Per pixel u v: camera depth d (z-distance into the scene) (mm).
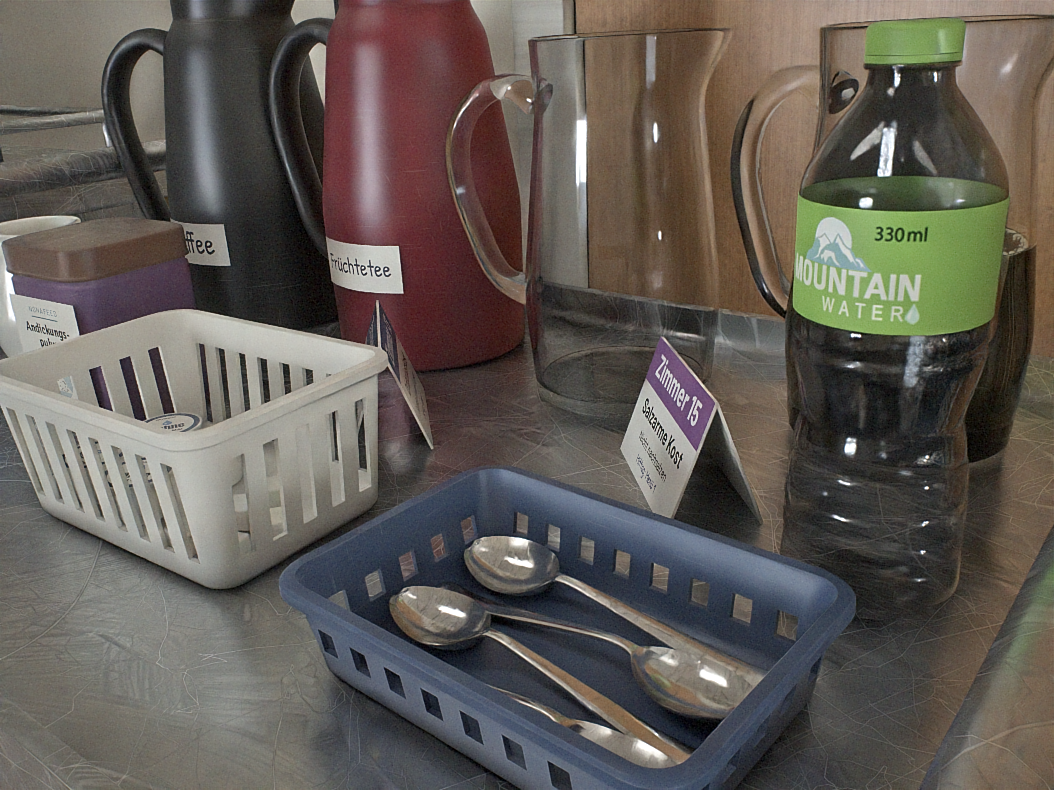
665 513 417
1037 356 529
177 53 662
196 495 366
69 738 313
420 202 577
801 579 311
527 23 811
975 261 293
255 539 390
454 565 384
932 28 282
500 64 881
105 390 538
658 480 434
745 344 632
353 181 585
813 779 280
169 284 556
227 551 381
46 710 327
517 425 533
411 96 564
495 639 322
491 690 263
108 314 527
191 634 364
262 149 672
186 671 343
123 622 373
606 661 331
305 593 313
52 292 524
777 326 615
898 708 306
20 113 1094
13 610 385
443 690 271
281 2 670
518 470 389
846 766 284
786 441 495
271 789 287
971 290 296
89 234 541
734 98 728
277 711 320
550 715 285
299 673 338
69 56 1343
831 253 303
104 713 324
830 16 666
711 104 742
